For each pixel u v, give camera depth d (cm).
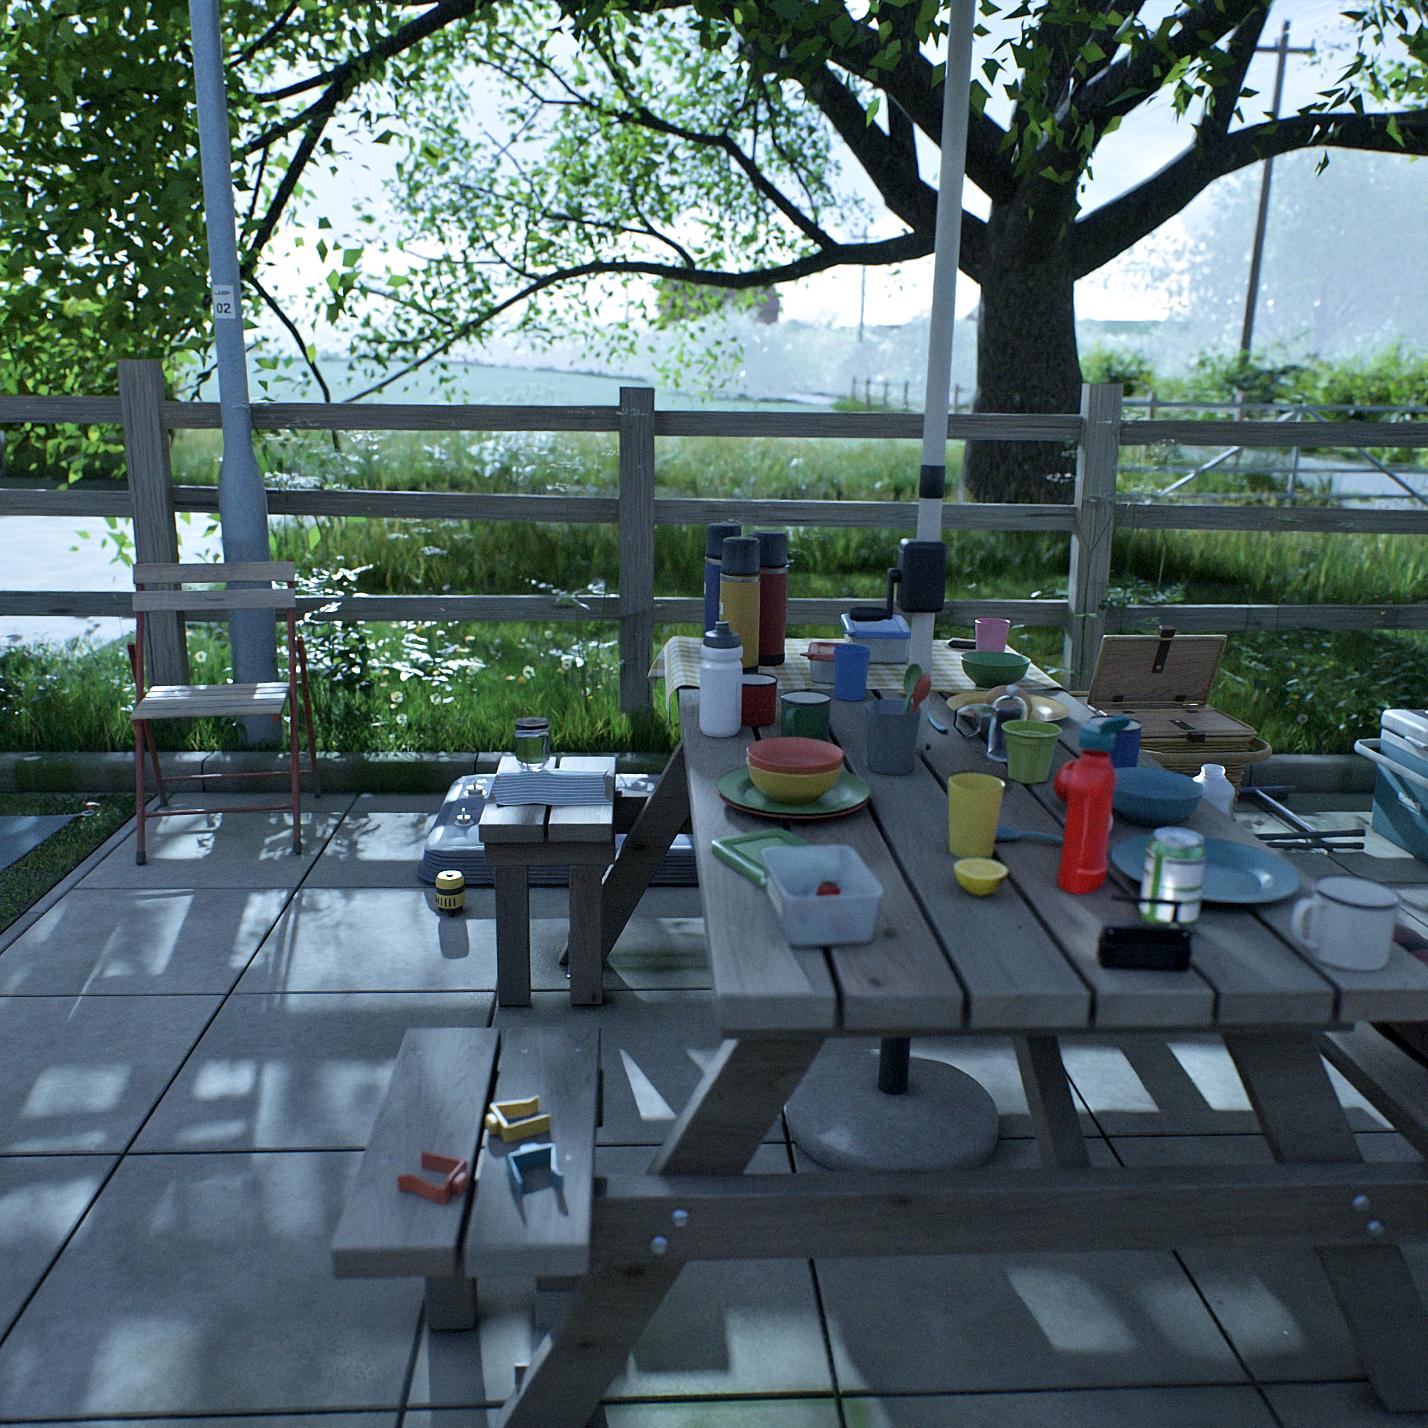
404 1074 170.2
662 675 305.7
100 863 354.9
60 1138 229.9
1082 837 156.3
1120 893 159.0
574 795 281.8
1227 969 139.1
